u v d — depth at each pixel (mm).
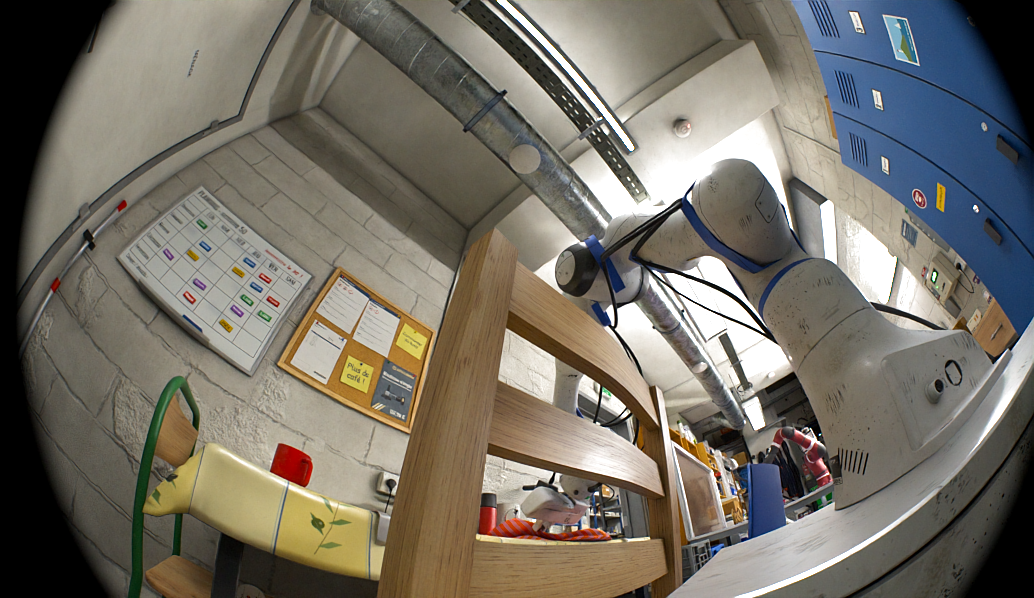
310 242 1253
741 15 1206
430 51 1016
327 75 1449
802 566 51
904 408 96
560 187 1496
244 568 392
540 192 1534
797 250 300
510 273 266
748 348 3837
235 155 990
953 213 315
